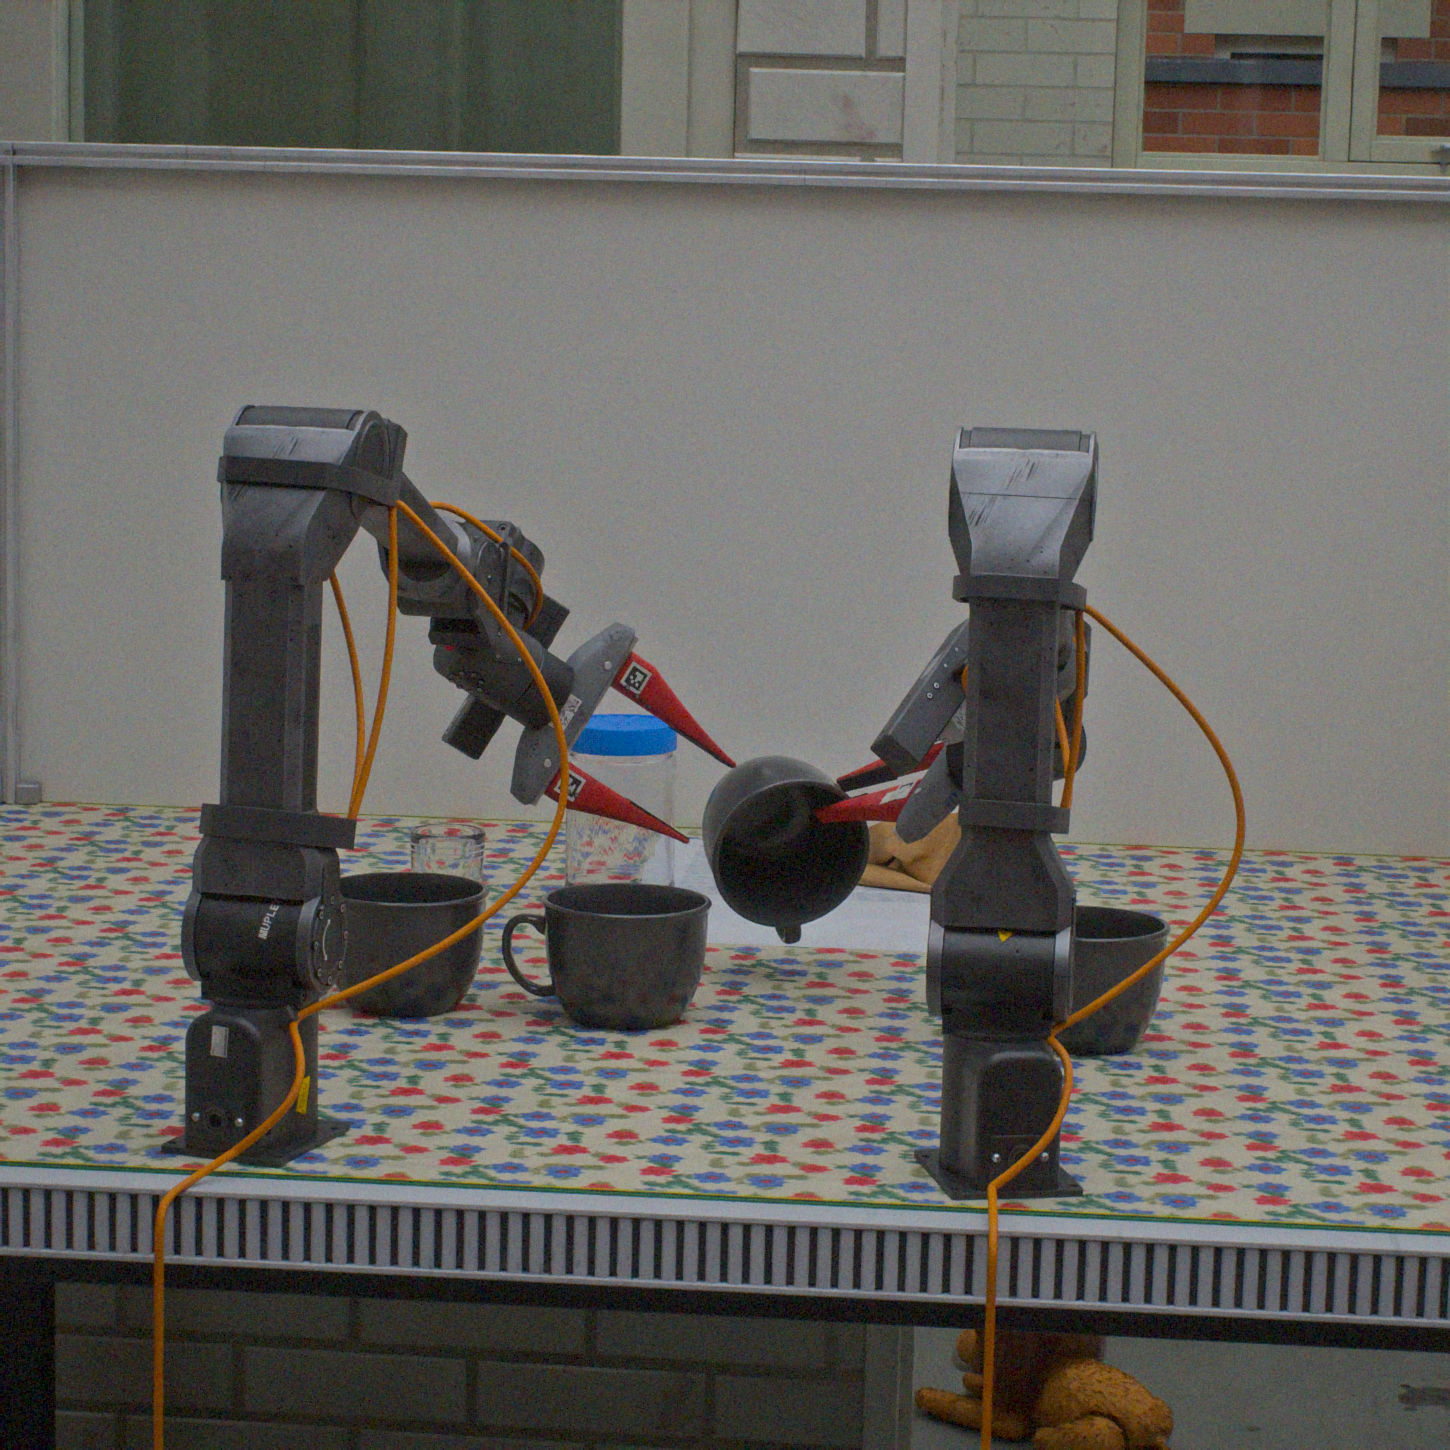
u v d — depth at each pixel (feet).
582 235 10.533
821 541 10.600
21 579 10.823
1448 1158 7.376
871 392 10.526
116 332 10.692
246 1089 7.107
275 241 10.613
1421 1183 7.190
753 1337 11.425
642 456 10.610
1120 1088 7.867
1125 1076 7.971
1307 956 9.222
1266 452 10.453
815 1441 11.451
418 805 10.817
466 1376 11.557
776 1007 8.532
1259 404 10.435
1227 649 10.543
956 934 7.069
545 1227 6.937
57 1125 7.365
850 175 10.392
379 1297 7.113
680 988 8.266
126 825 10.578
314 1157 7.180
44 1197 7.014
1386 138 27.488
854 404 10.535
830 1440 11.445
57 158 10.567
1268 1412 14.913
